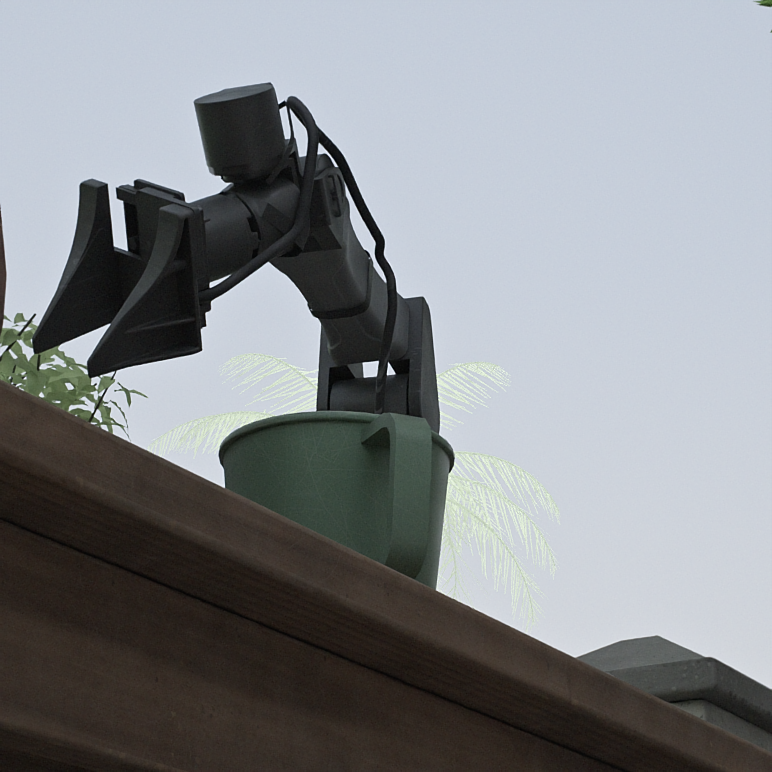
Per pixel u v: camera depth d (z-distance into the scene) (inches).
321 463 37.33
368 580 30.20
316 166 56.58
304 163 56.81
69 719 26.03
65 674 26.14
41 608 26.00
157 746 27.47
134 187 52.77
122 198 52.88
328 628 30.61
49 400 180.94
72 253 52.74
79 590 26.72
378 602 30.31
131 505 25.65
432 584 38.07
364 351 63.73
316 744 30.78
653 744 37.97
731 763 40.79
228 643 29.35
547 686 34.51
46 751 26.26
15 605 25.59
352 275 60.10
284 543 28.46
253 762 29.29
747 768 41.46
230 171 53.72
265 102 53.45
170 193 51.71
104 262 53.12
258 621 30.30
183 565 27.70
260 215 53.71
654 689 106.70
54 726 25.76
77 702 26.23
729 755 40.78
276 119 53.90
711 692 105.30
